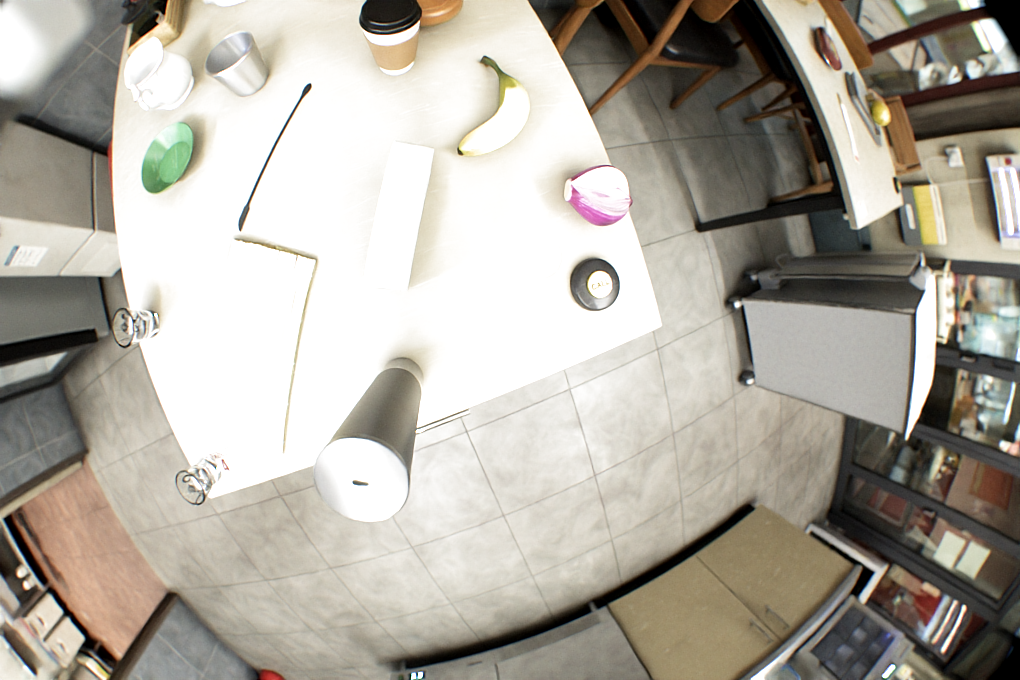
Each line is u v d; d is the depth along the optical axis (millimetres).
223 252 325
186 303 323
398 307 371
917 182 616
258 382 348
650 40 683
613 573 1412
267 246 332
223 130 296
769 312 1071
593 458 1279
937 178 480
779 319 1029
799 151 1275
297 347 358
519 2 327
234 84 255
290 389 359
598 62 1049
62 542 838
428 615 1287
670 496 1388
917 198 635
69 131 340
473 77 341
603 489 1311
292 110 309
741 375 1348
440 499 1203
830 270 768
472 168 361
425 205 359
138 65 174
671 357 1273
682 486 1392
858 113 473
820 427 1591
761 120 1205
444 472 1189
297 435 372
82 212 478
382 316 370
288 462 374
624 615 1224
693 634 960
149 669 551
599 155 380
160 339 321
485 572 1288
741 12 679
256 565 1124
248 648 1181
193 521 1048
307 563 1159
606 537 1360
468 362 392
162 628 812
